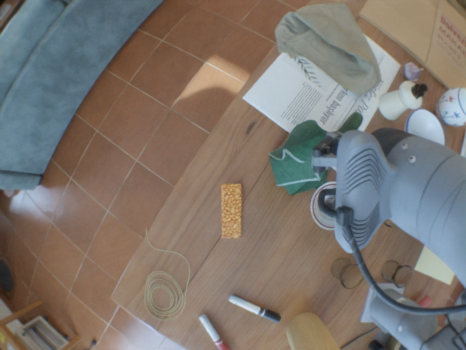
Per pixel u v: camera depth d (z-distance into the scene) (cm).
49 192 133.7
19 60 74.1
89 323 129.3
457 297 130.0
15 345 76.2
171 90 136.8
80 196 133.6
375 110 60.3
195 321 57.5
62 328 128.6
